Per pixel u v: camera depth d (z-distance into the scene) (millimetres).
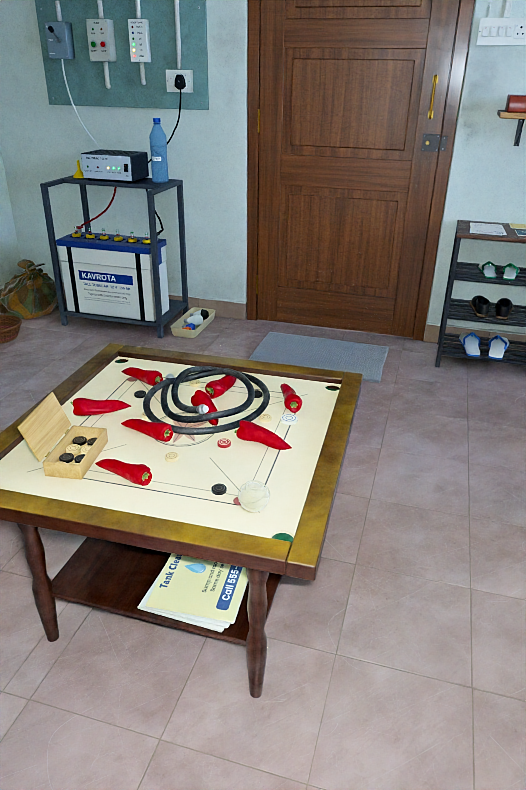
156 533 1041
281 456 1284
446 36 2486
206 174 3021
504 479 2049
